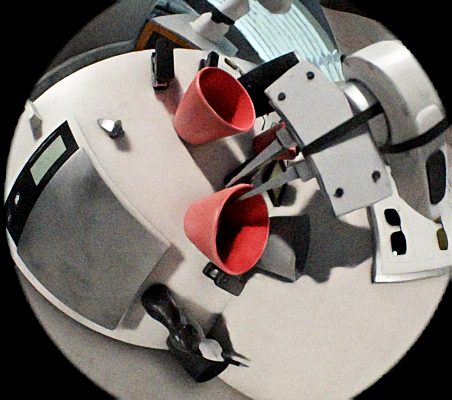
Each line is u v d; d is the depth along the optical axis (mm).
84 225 67
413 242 70
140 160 136
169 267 161
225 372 99
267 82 144
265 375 77
